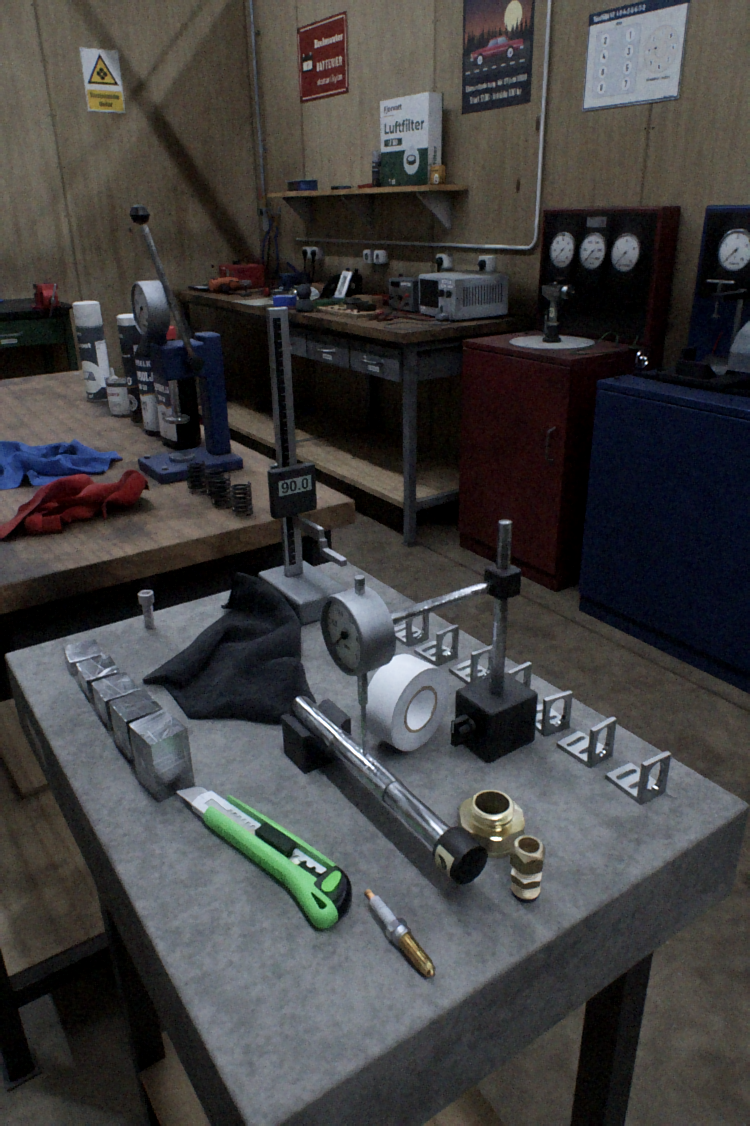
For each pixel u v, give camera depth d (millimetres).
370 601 595
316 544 1346
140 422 1802
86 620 1202
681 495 2393
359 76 3999
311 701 745
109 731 780
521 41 3131
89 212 4599
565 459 2818
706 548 2365
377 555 3376
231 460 1474
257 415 4892
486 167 3443
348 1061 475
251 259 5228
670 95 2677
